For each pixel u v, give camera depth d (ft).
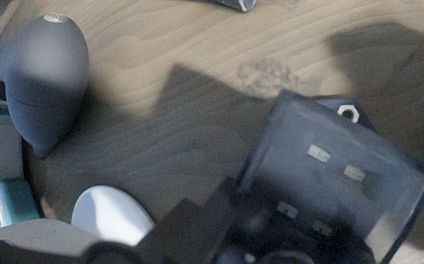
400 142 0.241
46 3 0.519
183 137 0.342
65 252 0.215
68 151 0.436
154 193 0.359
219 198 0.174
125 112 0.379
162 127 0.354
